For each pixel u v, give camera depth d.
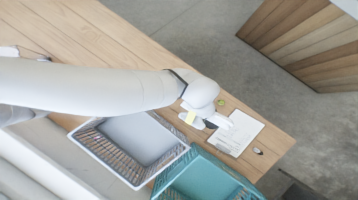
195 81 0.191
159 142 0.639
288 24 1.117
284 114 1.547
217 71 1.544
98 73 0.100
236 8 1.656
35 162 0.416
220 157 0.657
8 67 0.067
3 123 0.182
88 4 0.694
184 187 0.624
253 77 1.570
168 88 0.143
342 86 1.316
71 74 0.086
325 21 0.944
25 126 0.515
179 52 1.536
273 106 1.548
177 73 0.205
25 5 0.669
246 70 1.573
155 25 1.551
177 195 0.580
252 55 1.600
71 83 0.084
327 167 1.514
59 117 0.622
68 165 0.482
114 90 0.102
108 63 0.668
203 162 0.643
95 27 0.683
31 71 0.073
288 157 1.493
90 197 0.416
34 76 0.073
